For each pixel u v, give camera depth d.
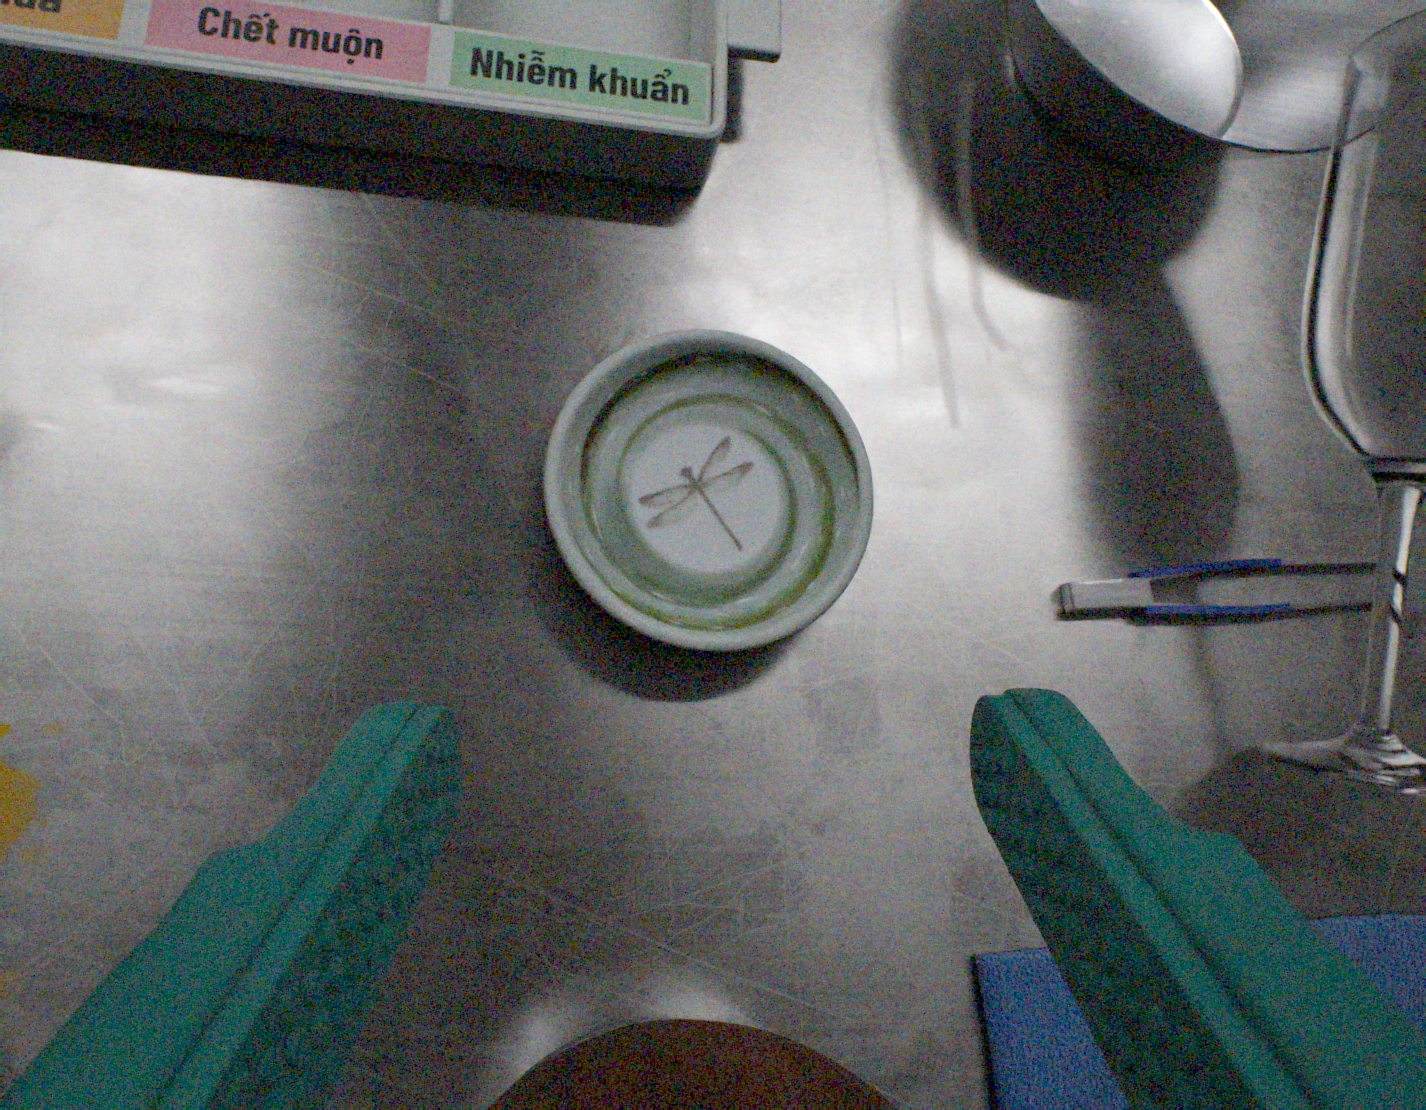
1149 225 0.348
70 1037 0.067
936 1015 0.268
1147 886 0.081
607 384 0.274
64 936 0.236
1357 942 0.290
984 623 0.299
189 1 0.271
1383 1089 0.060
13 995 0.231
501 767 0.264
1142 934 0.076
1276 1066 0.062
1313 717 0.312
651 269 0.308
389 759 0.107
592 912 0.259
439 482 0.280
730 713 0.279
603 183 0.313
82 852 0.241
